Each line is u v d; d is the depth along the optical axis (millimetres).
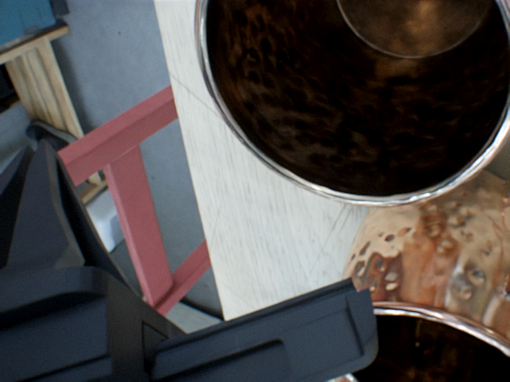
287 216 279
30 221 104
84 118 1628
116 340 72
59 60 1496
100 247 127
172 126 1434
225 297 378
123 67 1374
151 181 1673
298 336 83
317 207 263
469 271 142
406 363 197
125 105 1478
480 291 138
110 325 72
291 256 302
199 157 283
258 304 360
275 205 278
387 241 163
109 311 74
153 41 1257
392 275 150
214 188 295
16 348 70
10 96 1709
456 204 166
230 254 334
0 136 1631
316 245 284
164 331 95
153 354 85
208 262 742
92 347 69
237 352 83
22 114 1705
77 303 74
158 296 647
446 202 167
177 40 235
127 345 76
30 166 125
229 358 85
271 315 89
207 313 2138
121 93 1451
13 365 68
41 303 71
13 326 73
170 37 236
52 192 114
